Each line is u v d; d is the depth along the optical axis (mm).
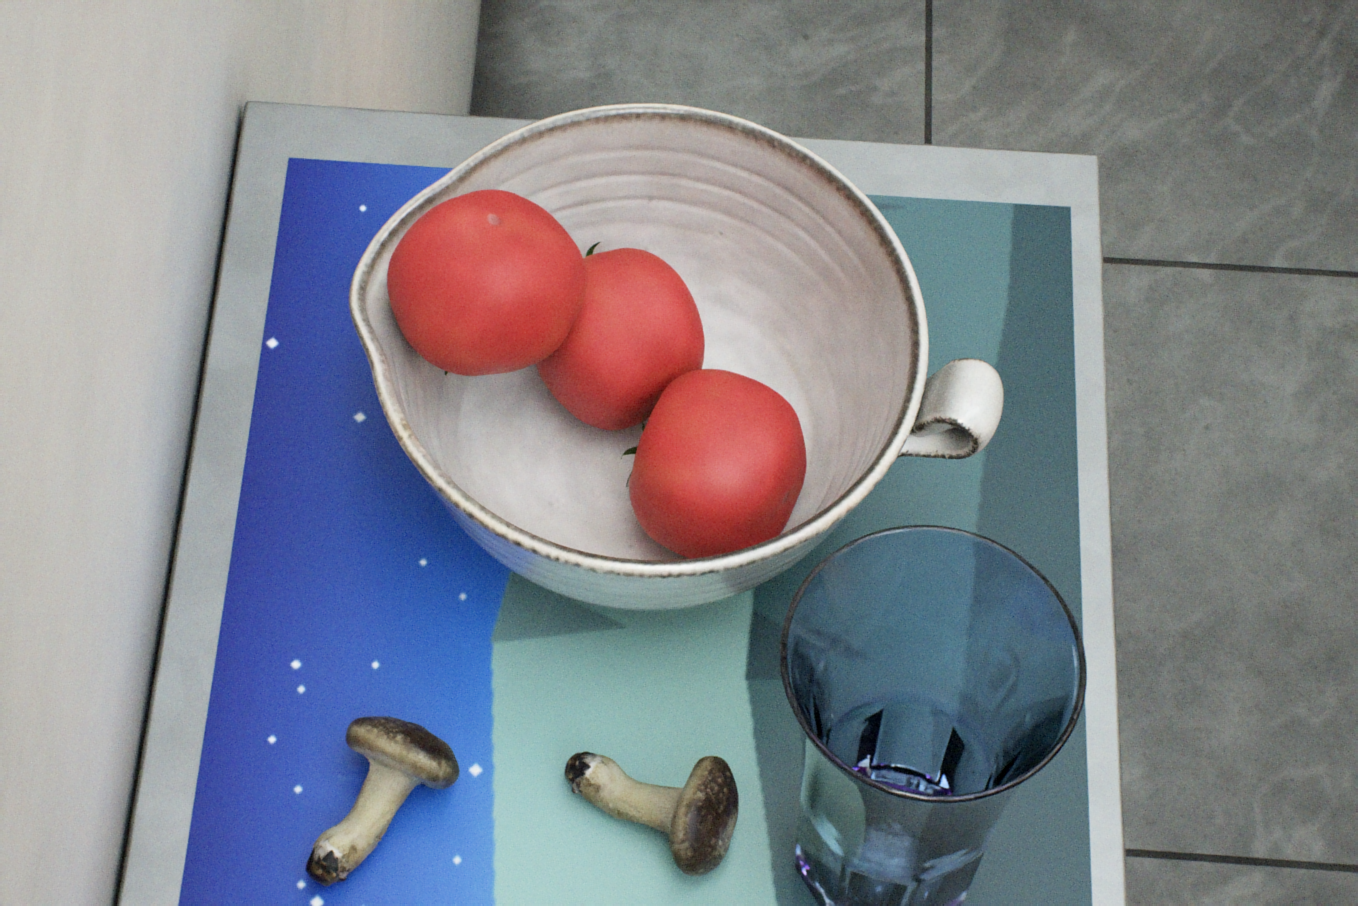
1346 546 2208
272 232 1077
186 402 1026
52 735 827
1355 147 2407
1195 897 2055
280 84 1223
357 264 1070
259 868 944
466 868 947
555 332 948
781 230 1008
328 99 1398
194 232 1021
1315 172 2392
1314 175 2391
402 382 953
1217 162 2394
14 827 785
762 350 1029
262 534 1009
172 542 1014
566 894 943
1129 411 2265
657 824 940
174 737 969
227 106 1081
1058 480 1032
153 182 934
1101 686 991
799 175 991
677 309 976
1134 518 2215
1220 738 2120
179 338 1003
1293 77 2443
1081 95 2426
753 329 1031
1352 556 2204
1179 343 2300
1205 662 2152
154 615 987
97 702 893
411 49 1825
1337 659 2158
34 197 761
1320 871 2069
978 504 1025
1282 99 2431
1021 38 2456
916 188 1098
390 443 1030
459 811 957
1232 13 2477
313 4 1319
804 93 2418
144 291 929
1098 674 993
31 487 778
